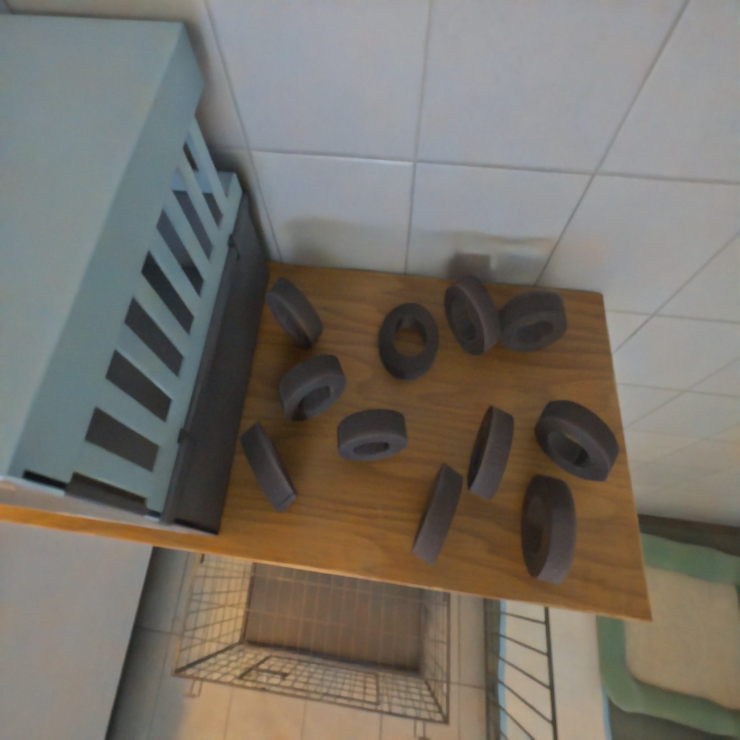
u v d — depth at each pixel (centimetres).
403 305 50.7
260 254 51.0
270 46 33.6
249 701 142.2
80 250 22.8
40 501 31.5
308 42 33.0
